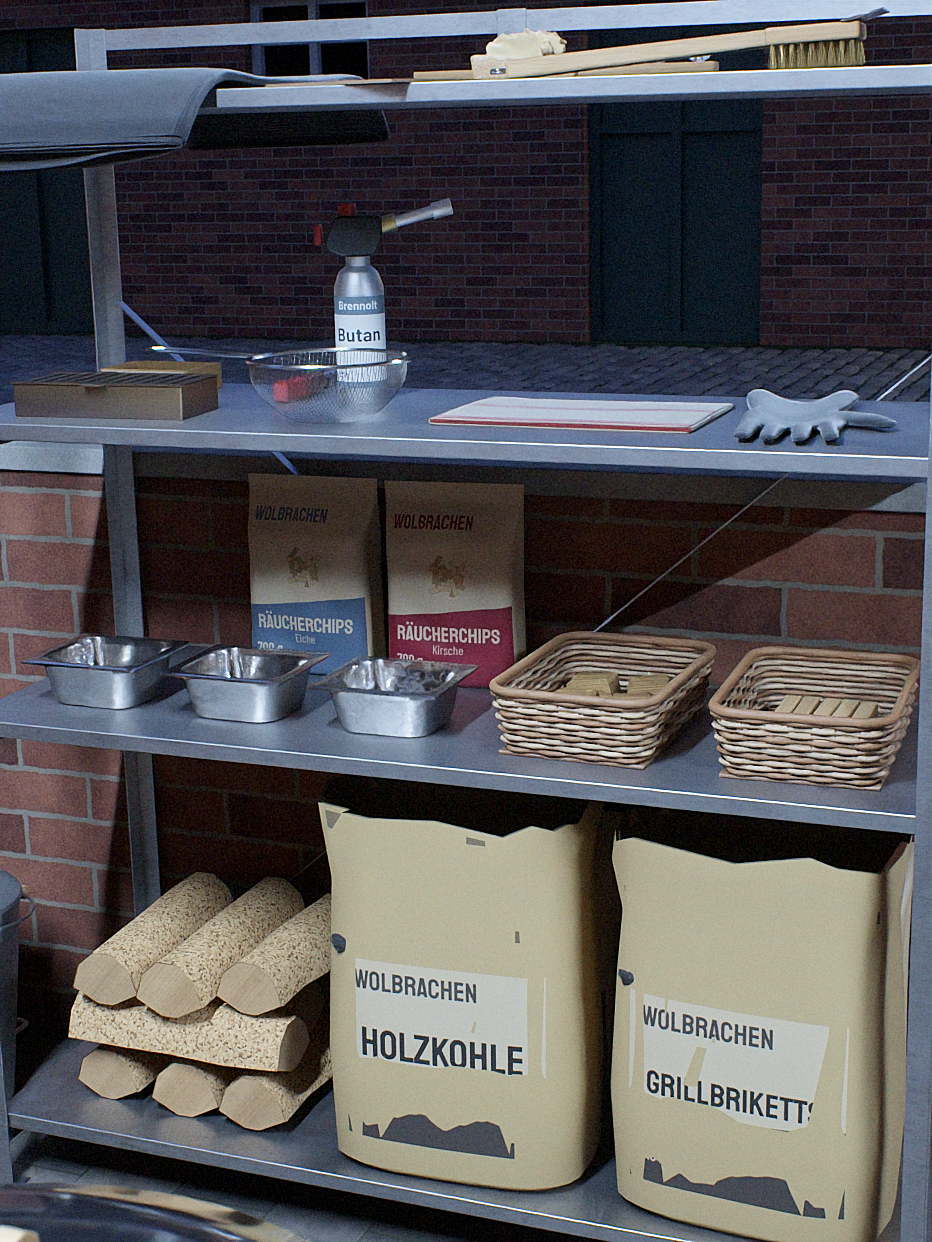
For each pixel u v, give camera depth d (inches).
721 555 103.89
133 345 563.70
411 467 108.91
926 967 85.57
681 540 104.51
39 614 121.03
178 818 120.81
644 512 104.91
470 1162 98.00
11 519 120.12
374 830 95.23
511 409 95.48
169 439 93.61
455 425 92.61
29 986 128.36
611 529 105.83
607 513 105.70
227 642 116.49
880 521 100.32
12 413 100.38
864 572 101.26
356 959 97.54
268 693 99.12
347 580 106.46
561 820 100.27
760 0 95.51
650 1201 95.19
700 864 89.50
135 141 86.78
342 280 99.97
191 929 111.55
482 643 104.45
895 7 93.29
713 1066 91.64
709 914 90.07
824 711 94.51
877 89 80.16
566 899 94.47
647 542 105.25
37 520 119.43
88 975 106.17
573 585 107.43
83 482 117.56
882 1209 92.46
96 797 122.74
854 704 95.54
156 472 115.06
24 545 120.22
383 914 96.30
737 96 89.48
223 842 120.00
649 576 105.67
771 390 432.64
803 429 84.76
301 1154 102.40
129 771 119.13
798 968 88.76
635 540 105.47
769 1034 90.04
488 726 98.57
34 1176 109.96
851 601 101.88
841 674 97.93
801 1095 90.02
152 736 98.23
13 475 119.30
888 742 87.53
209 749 96.95
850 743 86.99
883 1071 90.16
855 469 81.79
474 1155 97.82
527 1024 95.23
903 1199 88.60
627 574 106.11
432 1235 103.12
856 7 93.94
